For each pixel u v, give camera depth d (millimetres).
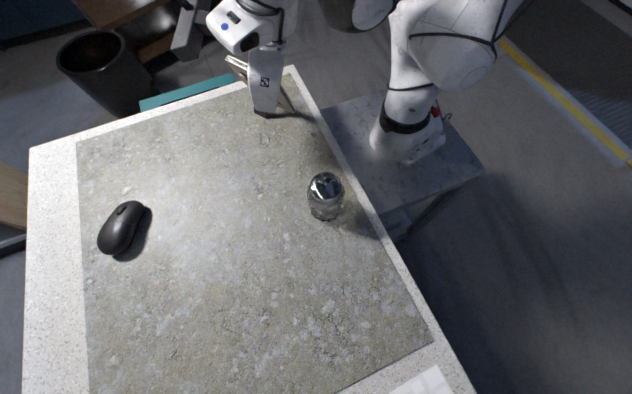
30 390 416
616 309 1280
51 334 448
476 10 390
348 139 784
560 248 1404
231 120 628
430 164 744
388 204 696
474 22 392
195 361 426
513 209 1499
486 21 391
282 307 457
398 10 476
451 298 1311
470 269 1367
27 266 496
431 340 433
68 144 610
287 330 443
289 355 428
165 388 412
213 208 536
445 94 1859
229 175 566
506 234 1440
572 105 1800
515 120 1756
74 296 473
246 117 631
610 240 1418
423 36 437
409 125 629
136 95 1474
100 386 414
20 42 2134
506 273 1356
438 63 425
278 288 470
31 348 440
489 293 1318
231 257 494
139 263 492
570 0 2277
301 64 2004
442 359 424
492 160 1633
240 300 463
